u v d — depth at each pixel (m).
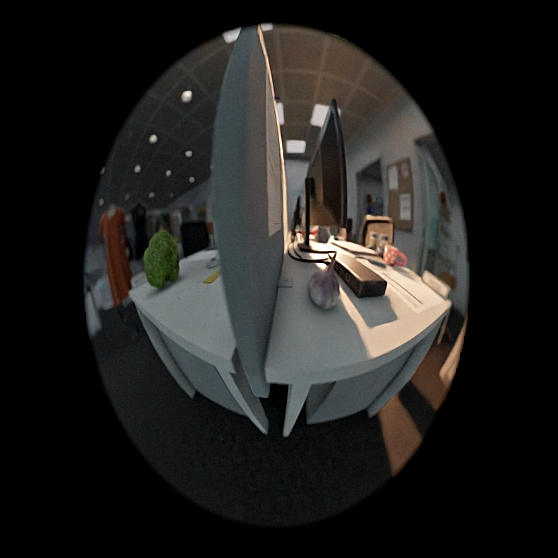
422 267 0.540
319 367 0.083
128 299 1.025
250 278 0.073
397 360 0.188
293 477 0.157
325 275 0.147
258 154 0.071
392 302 0.134
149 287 0.218
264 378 0.111
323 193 0.317
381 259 0.394
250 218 0.066
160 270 0.191
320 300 0.141
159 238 0.187
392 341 0.076
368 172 2.398
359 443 0.198
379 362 0.076
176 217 1.887
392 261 0.305
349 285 0.194
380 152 0.819
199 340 0.105
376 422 0.238
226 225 0.061
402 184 0.605
